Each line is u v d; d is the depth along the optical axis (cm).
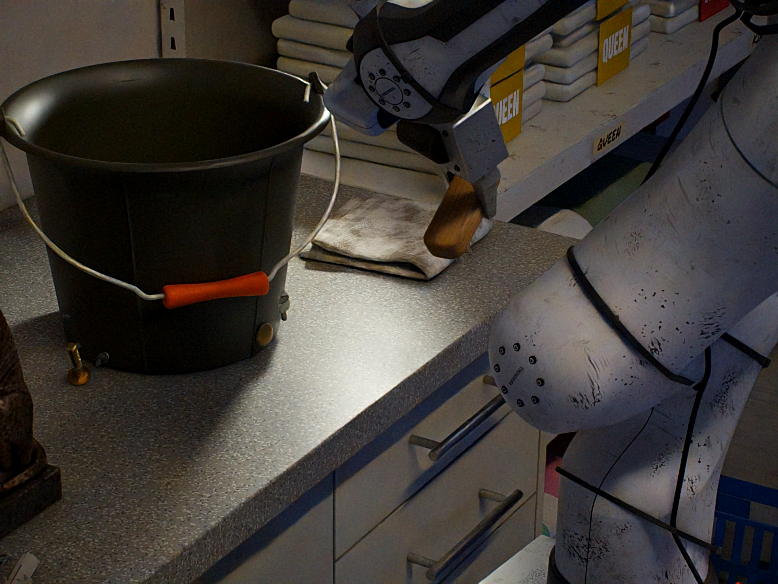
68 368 191.9
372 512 199.6
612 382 124.1
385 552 204.3
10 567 159.4
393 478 202.0
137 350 189.4
